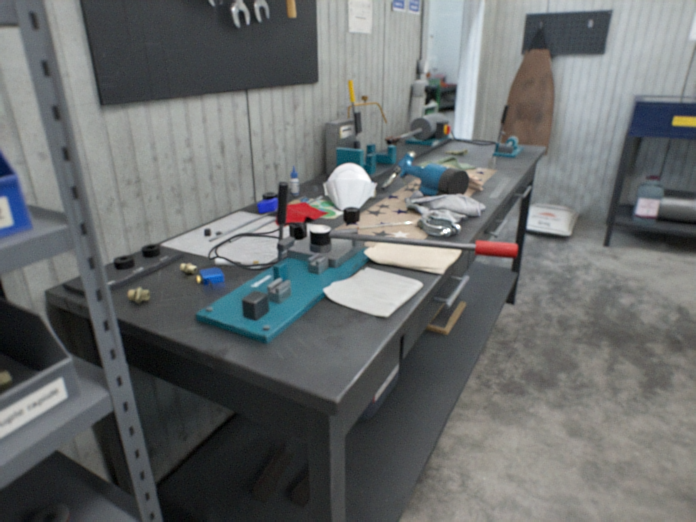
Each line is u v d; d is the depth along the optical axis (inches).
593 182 151.55
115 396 28.51
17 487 36.04
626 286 112.33
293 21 60.38
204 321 33.08
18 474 24.16
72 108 38.26
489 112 159.88
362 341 30.86
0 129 34.00
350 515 48.77
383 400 63.91
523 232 98.25
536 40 144.72
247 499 50.67
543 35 141.89
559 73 145.64
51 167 37.67
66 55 37.06
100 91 39.59
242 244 46.68
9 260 21.85
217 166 54.05
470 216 53.91
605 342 90.85
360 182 55.49
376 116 88.00
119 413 29.01
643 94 136.99
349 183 55.62
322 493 31.04
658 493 59.74
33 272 37.98
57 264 39.61
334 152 71.07
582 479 61.81
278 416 30.97
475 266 105.12
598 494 59.69
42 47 21.29
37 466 37.87
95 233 25.34
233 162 56.32
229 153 55.42
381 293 36.60
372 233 49.09
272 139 62.04
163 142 46.83
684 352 87.52
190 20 46.24
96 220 42.02
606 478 61.91
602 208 152.89
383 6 82.30
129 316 34.12
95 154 40.76
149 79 43.47
